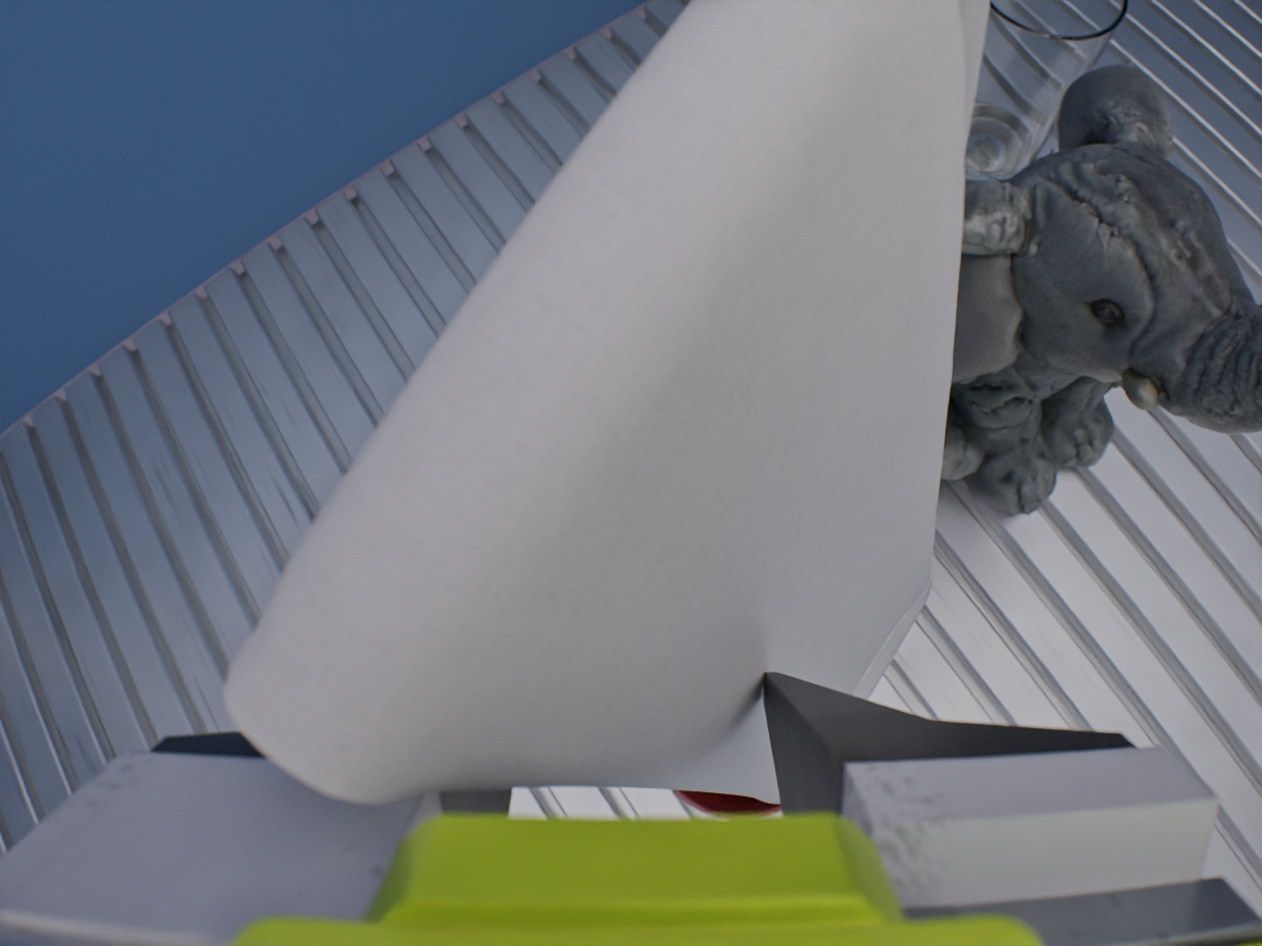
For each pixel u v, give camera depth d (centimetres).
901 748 9.1
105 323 54.6
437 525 6.5
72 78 39.7
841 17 7.5
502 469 6.6
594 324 6.8
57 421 55.8
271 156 52.4
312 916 6.1
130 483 53.5
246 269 57.5
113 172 45.9
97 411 55.6
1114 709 42.5
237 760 8.4
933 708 43.8
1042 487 43.3
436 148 58.7
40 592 52.1
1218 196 50.7
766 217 7.6
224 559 51.8
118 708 48.9
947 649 45.7
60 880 6.3
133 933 5.8
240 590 51.2
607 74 58.9
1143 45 55.0
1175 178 28.0
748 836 5.3
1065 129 36.2
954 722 10.2
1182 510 45.5
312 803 7.7
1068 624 45.3
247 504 52.1
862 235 9.4
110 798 7.6
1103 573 45.2
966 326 35.3
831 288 9.4
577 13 57.7
